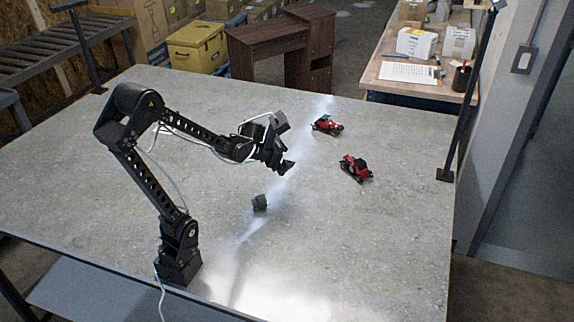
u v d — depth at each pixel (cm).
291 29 315.3
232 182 143.0
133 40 371.6
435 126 170.2
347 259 115.2
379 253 116.7
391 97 234.9
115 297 182.7
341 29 521.6
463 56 213.8
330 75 358.7
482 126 178.9
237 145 113.2
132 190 140.3
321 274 111.2
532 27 147.4
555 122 336.7
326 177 144.4
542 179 278.8
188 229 102.4
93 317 174.9
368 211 130.5
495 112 173.2
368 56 451.3
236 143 113.0
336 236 122.1
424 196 135.8
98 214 131.1
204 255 117.1
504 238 236.9
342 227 125.0
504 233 240.0
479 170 192.6
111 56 397.2
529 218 249.5
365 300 104.5
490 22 108.8
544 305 201.8
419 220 127.0
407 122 173.0
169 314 175.5
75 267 196.4
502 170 187.2
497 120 174.9
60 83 347.1
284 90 198.0
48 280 190.5
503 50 157.4
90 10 356.5
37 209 133.4
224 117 178.5
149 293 184.1
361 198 135.4
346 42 485.6
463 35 214.3
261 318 100.9
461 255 227.5
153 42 381.8
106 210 132.5
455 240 223.5
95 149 160.3
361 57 449.4
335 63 437.6
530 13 146.9
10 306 205.6
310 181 142.8
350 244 119.6
